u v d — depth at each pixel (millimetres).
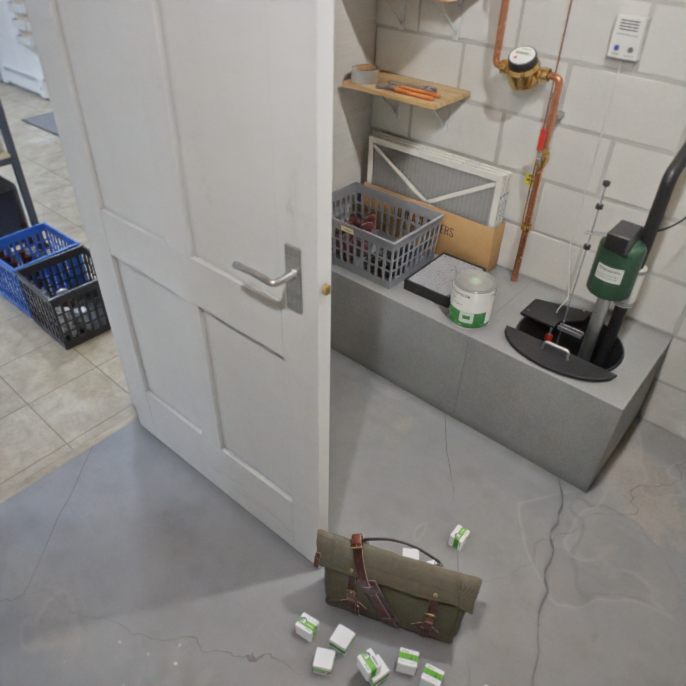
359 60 2280
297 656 1567
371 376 2461
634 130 1828
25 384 2384
